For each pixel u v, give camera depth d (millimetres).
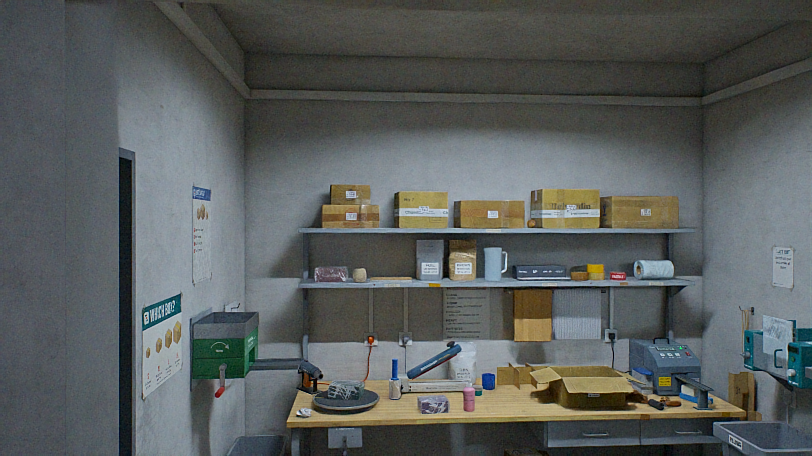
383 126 3712
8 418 647
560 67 3799
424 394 3407
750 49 3415
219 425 3012
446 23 3091
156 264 2085
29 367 648
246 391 3657
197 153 2601
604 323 3836
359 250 3706
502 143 3773
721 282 3682
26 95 645
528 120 3785
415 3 794
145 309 1976
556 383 3282
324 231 3408
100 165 734
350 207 3452
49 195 648
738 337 3519
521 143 3783
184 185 2411
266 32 3244
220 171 3022
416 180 3731
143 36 1963
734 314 3555
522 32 3237
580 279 3603
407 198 3463
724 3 796
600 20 3047
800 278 3026
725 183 3643
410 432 3741
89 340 705
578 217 3546
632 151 3842
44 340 649
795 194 3061
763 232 3301
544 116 3794
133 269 1876
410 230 3447
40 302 648
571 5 802
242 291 3580
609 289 3827
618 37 3326
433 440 3753
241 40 3388
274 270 3665
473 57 3725
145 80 1980
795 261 3060
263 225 3657
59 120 648
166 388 2195
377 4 798
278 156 3661
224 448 3123
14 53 644
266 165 3656
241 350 2505
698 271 3884
